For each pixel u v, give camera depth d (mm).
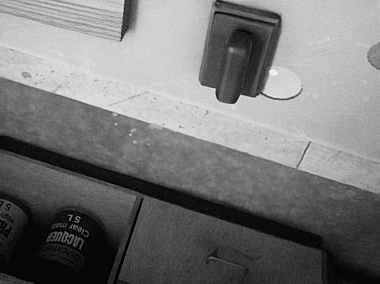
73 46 551
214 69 512
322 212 1901
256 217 1967
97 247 1930
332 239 1963
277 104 542
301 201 1892
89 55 554
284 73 521
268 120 555
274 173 1846
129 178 1979
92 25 506
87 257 1852
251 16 482
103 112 1845
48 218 2026
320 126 546
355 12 473
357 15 475
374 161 558
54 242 1836
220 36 491
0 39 565
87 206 1947
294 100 535
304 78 519
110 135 1897
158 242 1725
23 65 579
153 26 520
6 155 1883
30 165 1887
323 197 1862
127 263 1648
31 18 515
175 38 523
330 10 477
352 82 512
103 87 574
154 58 540
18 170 1913
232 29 485
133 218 1797
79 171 1955
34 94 1861
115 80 565
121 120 1849
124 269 1631
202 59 518
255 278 1702
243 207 1962
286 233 1942
